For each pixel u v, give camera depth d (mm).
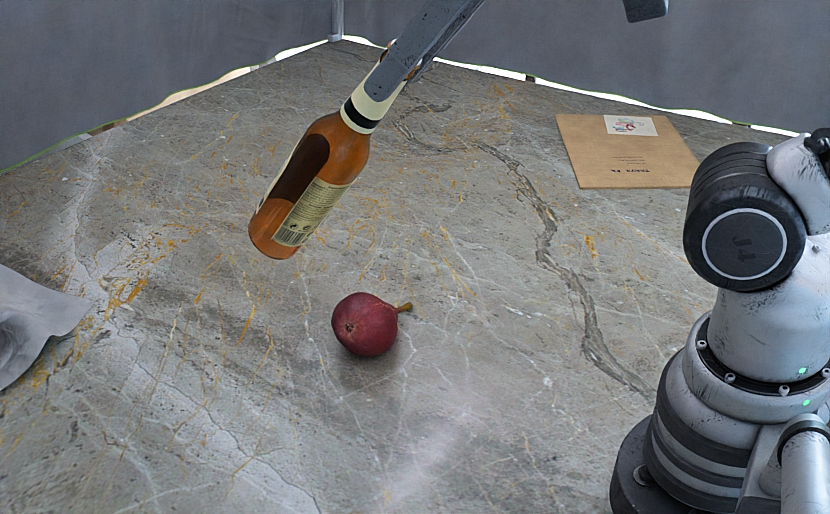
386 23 1565
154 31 1105
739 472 397
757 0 1276
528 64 1491
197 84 1228
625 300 779
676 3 1321
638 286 808
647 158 1149
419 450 522
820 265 418
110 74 1010
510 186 1026
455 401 592
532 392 617
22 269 615
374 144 1109
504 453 533
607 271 835
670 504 437
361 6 1613
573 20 1417
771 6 1271
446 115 1254
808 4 1250
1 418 438
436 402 587
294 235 494
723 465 399
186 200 854
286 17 1468
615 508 464
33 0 840
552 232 914
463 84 1411
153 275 681
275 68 1380
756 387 397
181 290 670
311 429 521
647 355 684
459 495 476
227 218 834
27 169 819
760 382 401
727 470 399
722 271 391
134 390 502
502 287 784
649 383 641
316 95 1273
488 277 801
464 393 605
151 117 1075
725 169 412
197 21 1201
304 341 639
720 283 396
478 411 583
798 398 387
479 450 533
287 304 693
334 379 594
